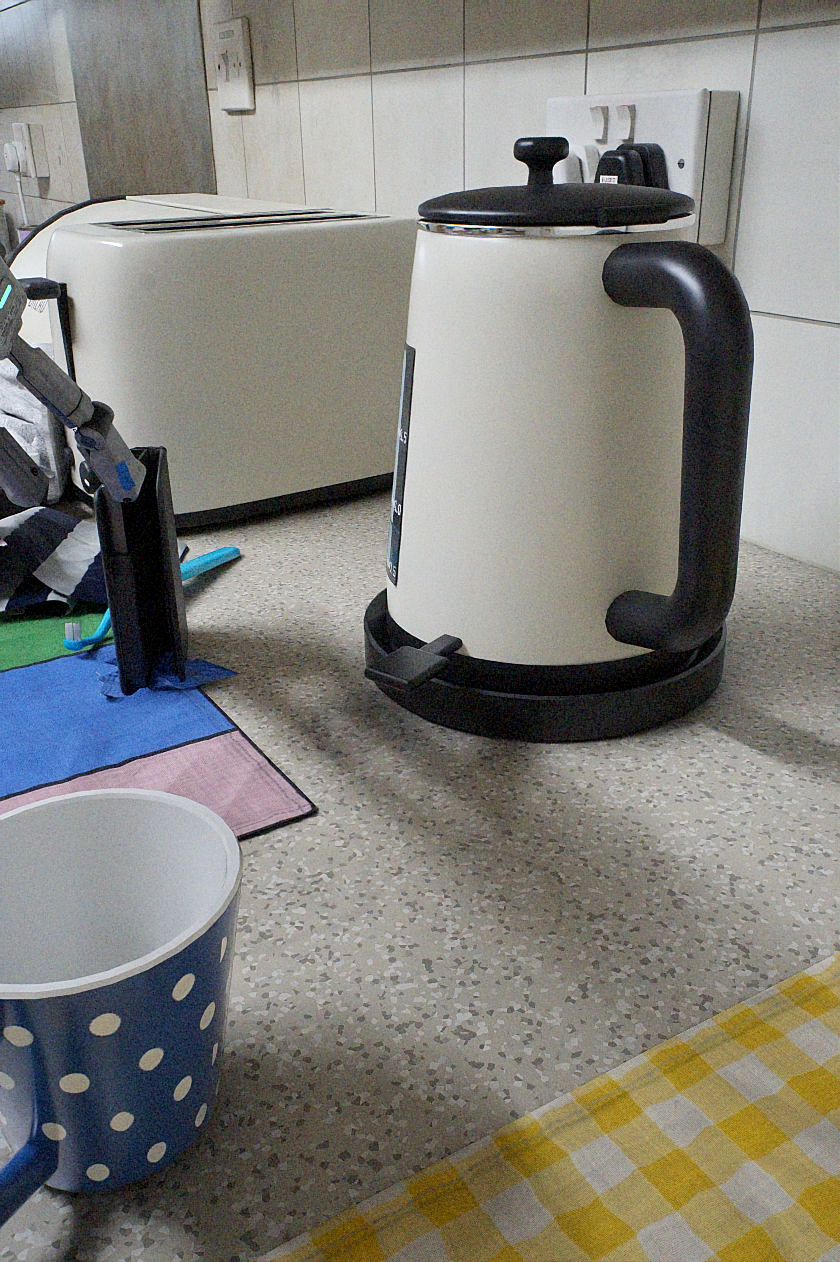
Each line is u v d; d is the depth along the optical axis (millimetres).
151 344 690
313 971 356
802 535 679
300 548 718
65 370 757
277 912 383
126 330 686
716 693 523
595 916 378
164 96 1398
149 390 700
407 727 500
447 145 905
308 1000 344
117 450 453
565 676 482
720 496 399
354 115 1020
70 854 311
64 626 608
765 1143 293
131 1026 252
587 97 710
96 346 701
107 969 322
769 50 622
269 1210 279
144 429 709
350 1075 317
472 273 442
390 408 796
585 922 375
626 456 456
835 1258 264
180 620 538
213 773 465
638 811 435
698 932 370
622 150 660
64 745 489
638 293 413
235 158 1267
